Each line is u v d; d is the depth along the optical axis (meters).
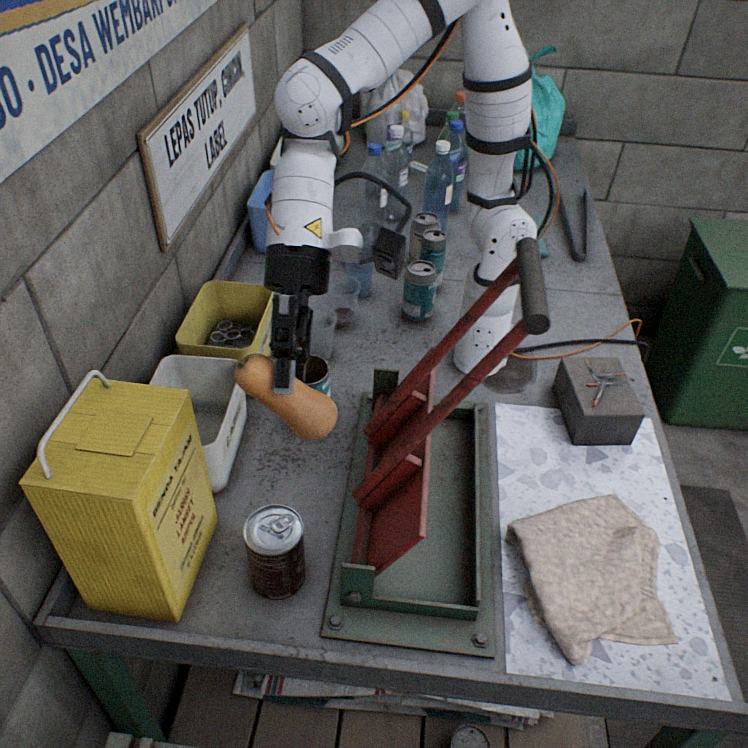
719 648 0.841
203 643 0.773
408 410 0.938
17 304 0.704
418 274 1.261
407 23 0.721
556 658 0.823
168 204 1.057
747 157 2.095
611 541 0.928
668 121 2.045
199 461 0.844
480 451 1.069
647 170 2.159
